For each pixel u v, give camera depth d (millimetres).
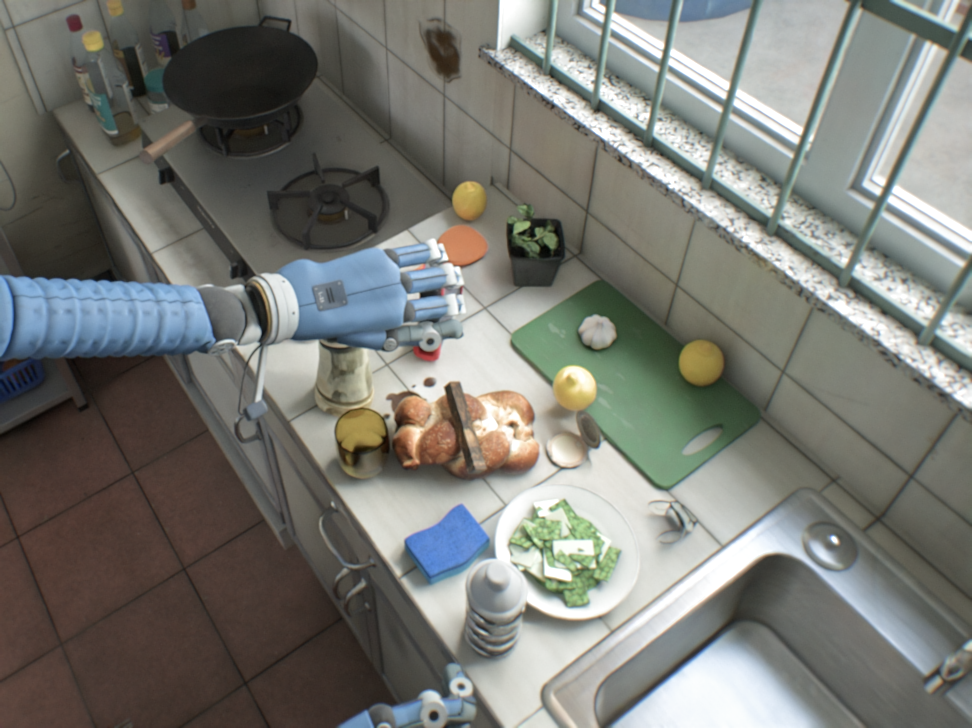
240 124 1821
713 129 1362
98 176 2065
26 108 2214
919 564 1203
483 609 1069
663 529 1261
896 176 1025
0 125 2202
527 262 1512
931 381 1066
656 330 1477
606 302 1523
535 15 1561
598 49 1504
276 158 1912
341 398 1391
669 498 1291
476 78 1658
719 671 1300
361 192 1822
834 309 1145
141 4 2209
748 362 1357
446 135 1849
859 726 1240
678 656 1277
